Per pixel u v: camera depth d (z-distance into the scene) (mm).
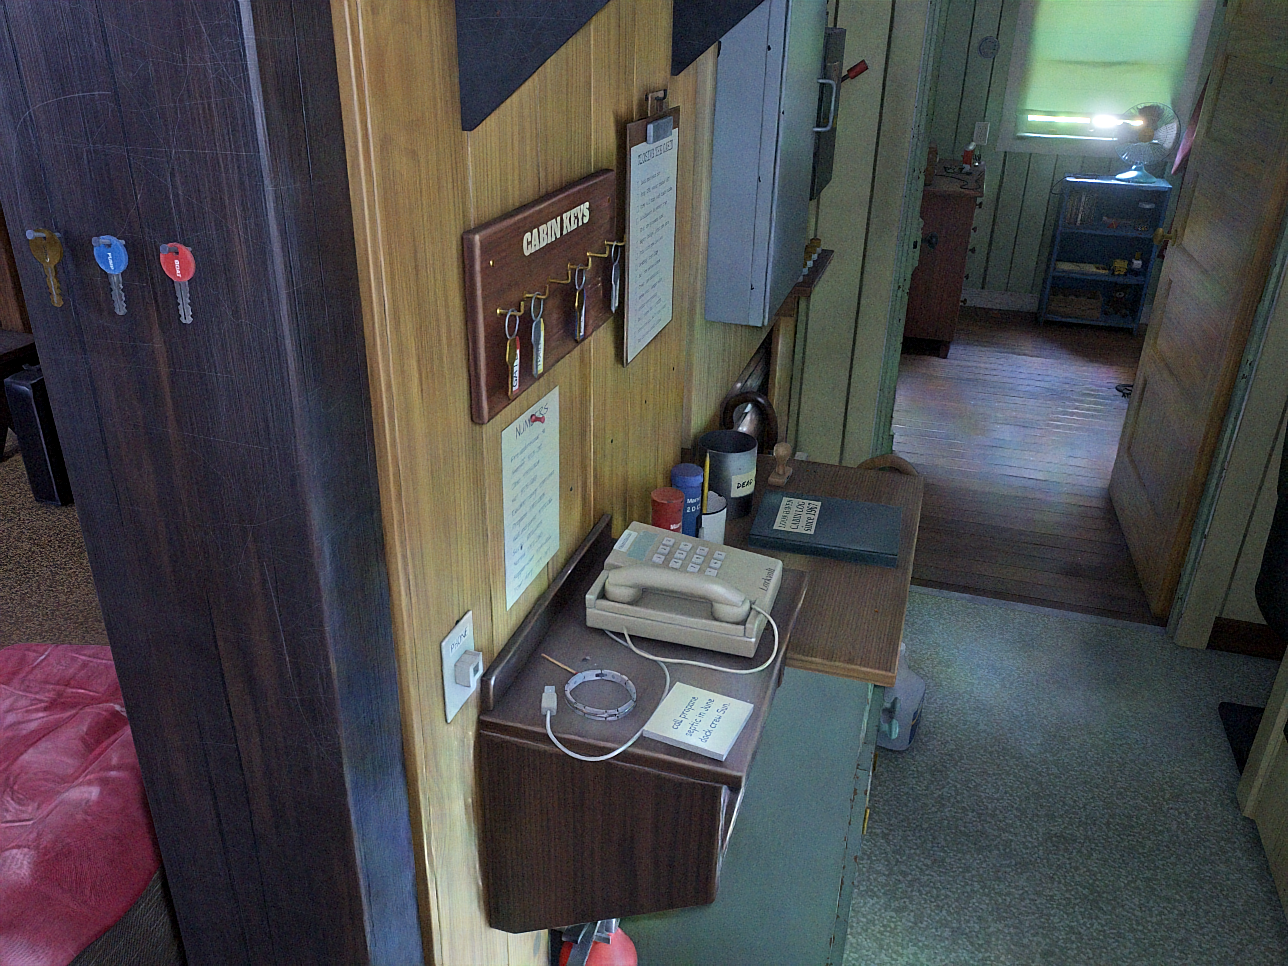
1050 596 3174
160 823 917
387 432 790
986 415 4510
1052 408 4605
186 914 964
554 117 1011
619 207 1243
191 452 727
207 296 668
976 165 5451
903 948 2000
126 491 761
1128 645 2946
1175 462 3076
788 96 1559
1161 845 2259
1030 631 2997
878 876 2159
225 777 865
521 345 974
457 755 1014
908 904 2095
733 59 1528
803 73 1658
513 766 1064
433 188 802
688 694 1074
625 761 1015
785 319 2667
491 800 1094
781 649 1165
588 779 1041
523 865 1121
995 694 2725
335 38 672
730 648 1142
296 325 667
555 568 1213
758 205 1605
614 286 1169
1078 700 2711
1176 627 2953
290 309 659
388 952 943
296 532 730
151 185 646
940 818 2314
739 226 1627
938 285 5032
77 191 664
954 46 5535
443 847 1014
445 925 1049
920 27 2499
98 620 2937
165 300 679
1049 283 5628
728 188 1608
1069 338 5539
